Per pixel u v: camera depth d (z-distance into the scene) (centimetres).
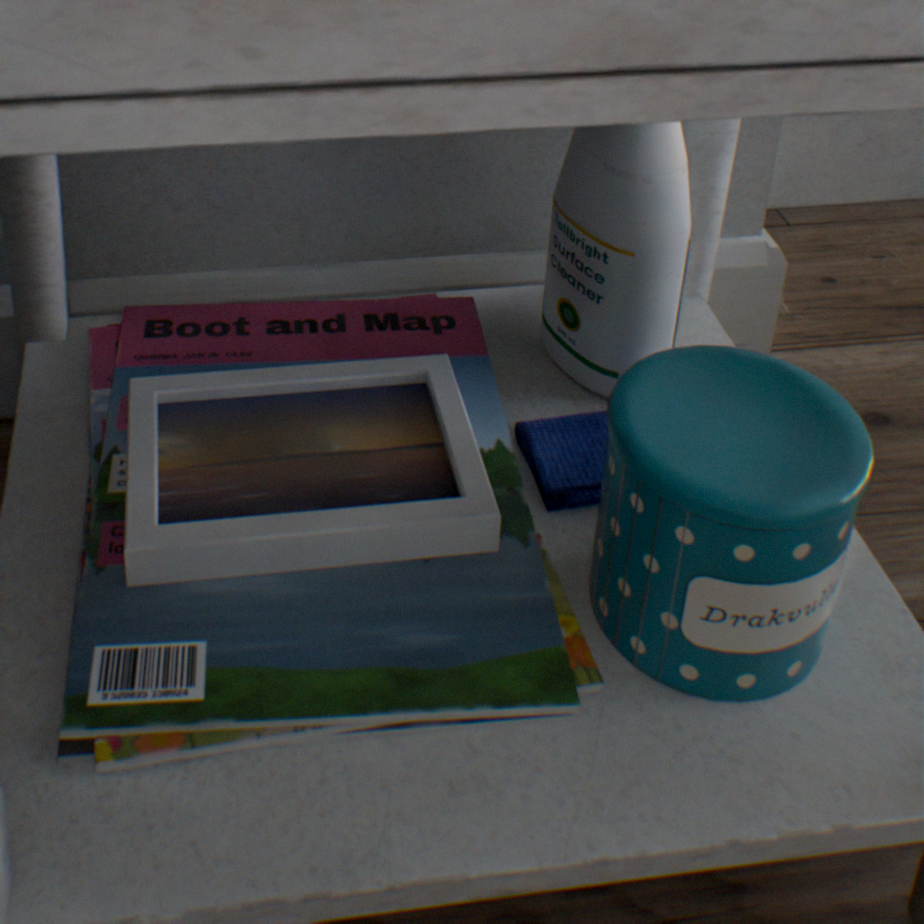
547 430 67.0
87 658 53.4
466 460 61.3
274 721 51.0
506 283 84.6
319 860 47.4
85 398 70.5
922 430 84.2
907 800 49.9
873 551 74.7
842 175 108.7
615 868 47.9
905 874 57.5
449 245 84.4
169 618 55.3
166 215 80.4
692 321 77.8
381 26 30.9
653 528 51.7
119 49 30.2
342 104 31.9
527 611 56.0
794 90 33.6
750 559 50.0
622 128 65.3
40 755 51.0
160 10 29.9
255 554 57.1
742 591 50.7
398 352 72.2
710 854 48.3
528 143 81.8
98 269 81.5
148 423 63.3
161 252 81.6
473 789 50.0
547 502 63.6
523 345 75.4
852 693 54.2
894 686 54.6
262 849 47.7
